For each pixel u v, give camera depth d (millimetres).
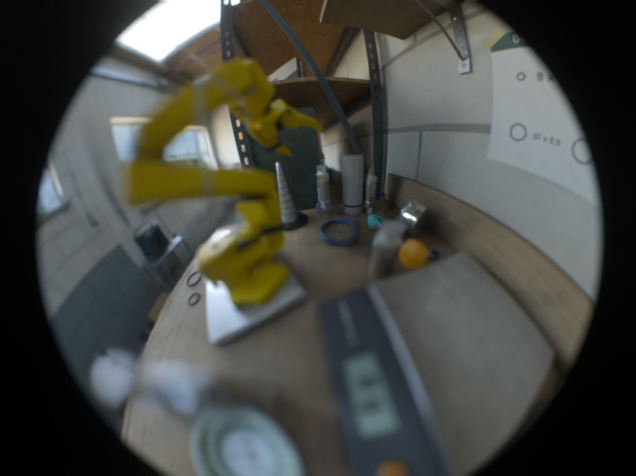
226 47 119
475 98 78
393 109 274
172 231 1451
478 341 55
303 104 408
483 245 136
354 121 519
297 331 134
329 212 375
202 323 135
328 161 1205
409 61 138
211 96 55
